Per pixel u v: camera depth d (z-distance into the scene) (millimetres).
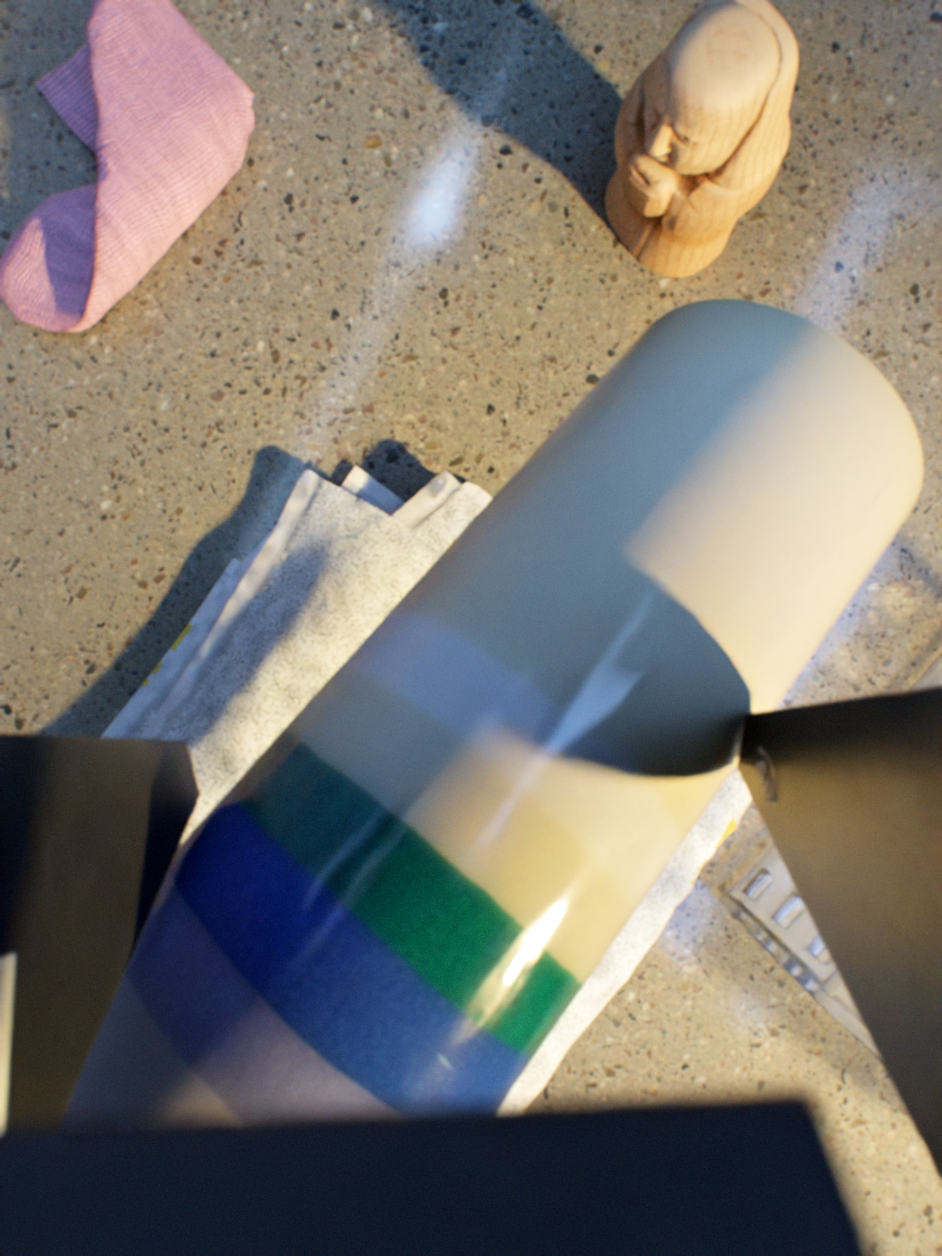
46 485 340
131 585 340
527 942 106
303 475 328
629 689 113
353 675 123
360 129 343
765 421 126
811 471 126
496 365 341
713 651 118
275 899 102
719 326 137
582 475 128
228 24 344
